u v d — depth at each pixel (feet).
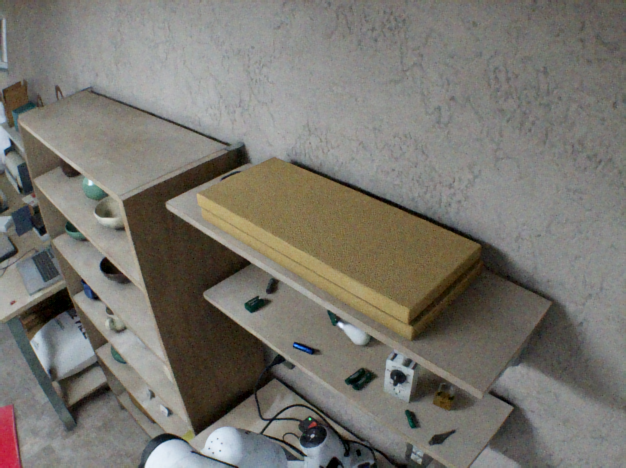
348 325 3.869
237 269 4.789
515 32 2.242
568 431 3.080
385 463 4.780
